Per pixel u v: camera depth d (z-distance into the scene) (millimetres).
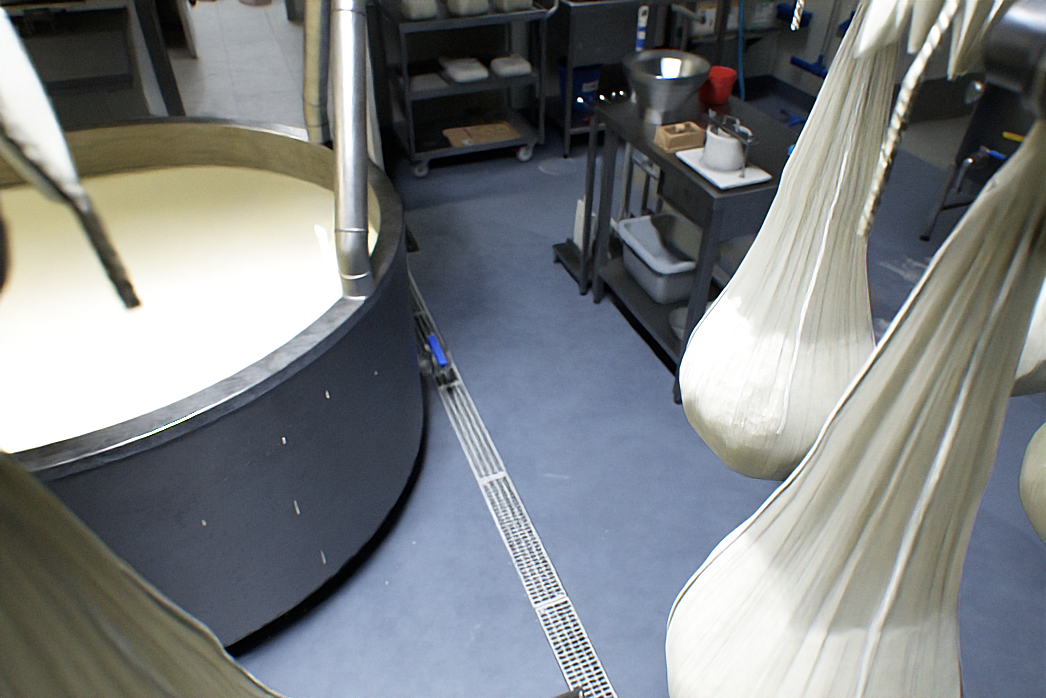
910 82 212
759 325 538
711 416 587
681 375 637
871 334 556
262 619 1812
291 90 5334
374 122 3487
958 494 282
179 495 1457
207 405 1400
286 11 6803
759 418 558
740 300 555
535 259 3491
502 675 1877
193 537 1537
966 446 271
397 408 2017
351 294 1673
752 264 549
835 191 474
